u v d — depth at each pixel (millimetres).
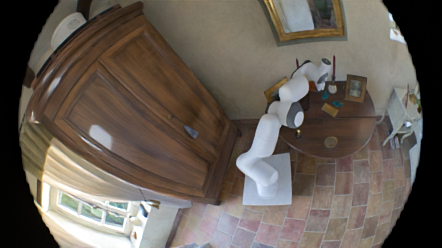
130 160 656
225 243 1029
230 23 779
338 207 656
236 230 1097
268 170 542
